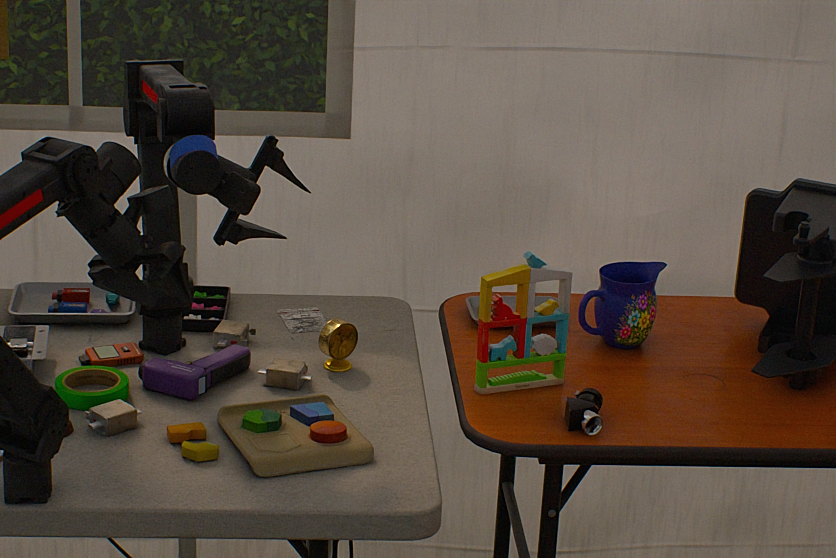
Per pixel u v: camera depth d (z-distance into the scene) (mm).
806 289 2589
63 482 2266
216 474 2306
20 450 2188
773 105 2919
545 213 2969
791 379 2652
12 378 2113
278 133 2889
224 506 2226
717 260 3018
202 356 2666
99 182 2158
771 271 2539
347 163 2915
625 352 2756
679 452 2446
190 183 2322
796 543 3239
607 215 2976
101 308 2814
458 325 2829
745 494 3194
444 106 2889
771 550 3241
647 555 3229
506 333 2807
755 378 2684
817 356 2634
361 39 2837
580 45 2864
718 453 2450
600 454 2439
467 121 2900
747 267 2867
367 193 2937
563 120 2910
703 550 3232
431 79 2871
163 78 2467
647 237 2995
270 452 2330
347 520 2233
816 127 2938
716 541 3227
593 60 2874
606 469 3157
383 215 2954
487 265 2998
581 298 2967
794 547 3242
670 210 2979
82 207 2173
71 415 2453
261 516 2223
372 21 2828
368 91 2871
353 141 2901
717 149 2943
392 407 2526
